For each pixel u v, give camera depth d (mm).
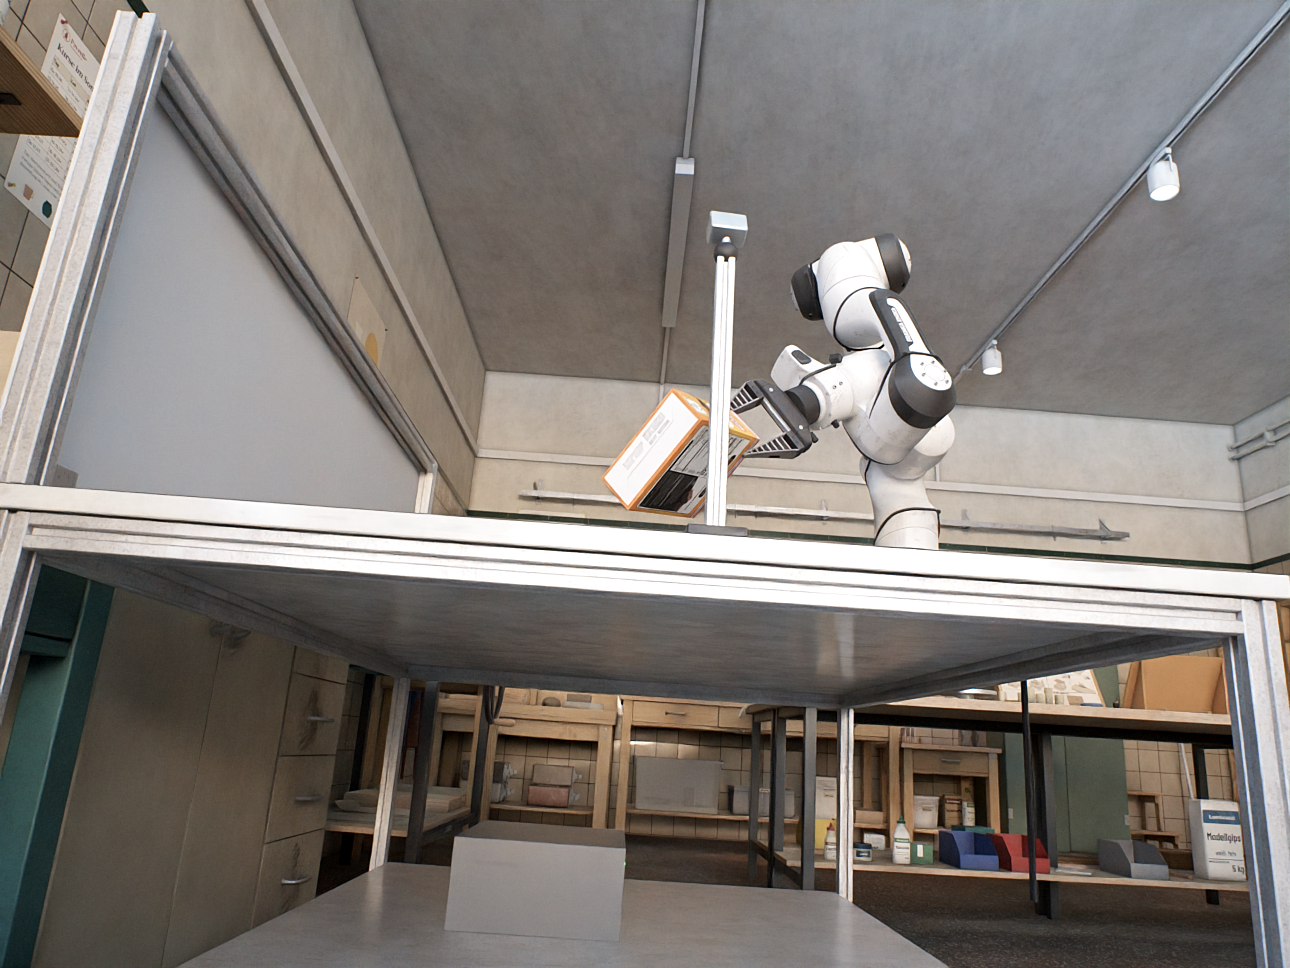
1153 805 5922
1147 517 6501
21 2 1634
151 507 809
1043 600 830
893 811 5212
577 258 5064
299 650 2129
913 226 4532
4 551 811
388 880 1954
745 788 5374
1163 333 5414
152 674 1469
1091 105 3610
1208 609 825
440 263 5048
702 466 1128
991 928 3127
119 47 952
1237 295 4929
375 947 1339
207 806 1695
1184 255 4593
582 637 1472
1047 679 3618
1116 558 6403
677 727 5329
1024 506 6502
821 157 4061
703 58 3523
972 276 4951
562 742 5954
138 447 1067
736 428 1129
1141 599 824
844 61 3484
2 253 1636
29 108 1359
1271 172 3917
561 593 838
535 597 1099
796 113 3791
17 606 812
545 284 5377
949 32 3304
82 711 1150
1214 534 6476
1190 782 5818
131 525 814
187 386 1174
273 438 1469
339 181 3320
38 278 871
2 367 1526
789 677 1942
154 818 1501
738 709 5364
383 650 1977
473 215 4708
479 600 1155
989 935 2991
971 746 6007
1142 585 818
